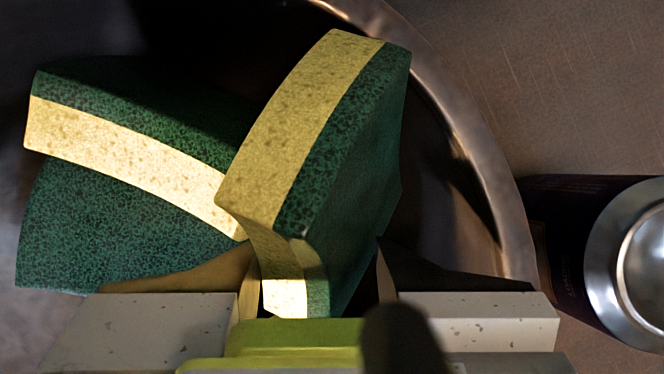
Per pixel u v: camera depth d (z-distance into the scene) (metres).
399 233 0.254
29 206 0.216
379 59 0.160
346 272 0.188
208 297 0.139
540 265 0.236
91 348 0.122
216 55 0.242
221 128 0.183
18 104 0.238
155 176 0.182
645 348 0.203
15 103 0.237
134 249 0.217
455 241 0.221
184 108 0.188
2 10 0.197
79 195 0.215
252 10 0.210
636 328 0.199
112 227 0.216
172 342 0.124
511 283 0.151
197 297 0.139
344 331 0.109
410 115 0.208
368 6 0.178
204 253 0.217
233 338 0.110
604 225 0.200
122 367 0.116
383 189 0.195
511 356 0.135
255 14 0.212
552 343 0.136
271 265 0.182
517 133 0.316
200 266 0.165
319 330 0.109
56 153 0.183
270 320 0.112
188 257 0.217
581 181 0.239
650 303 0.204
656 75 0.322
